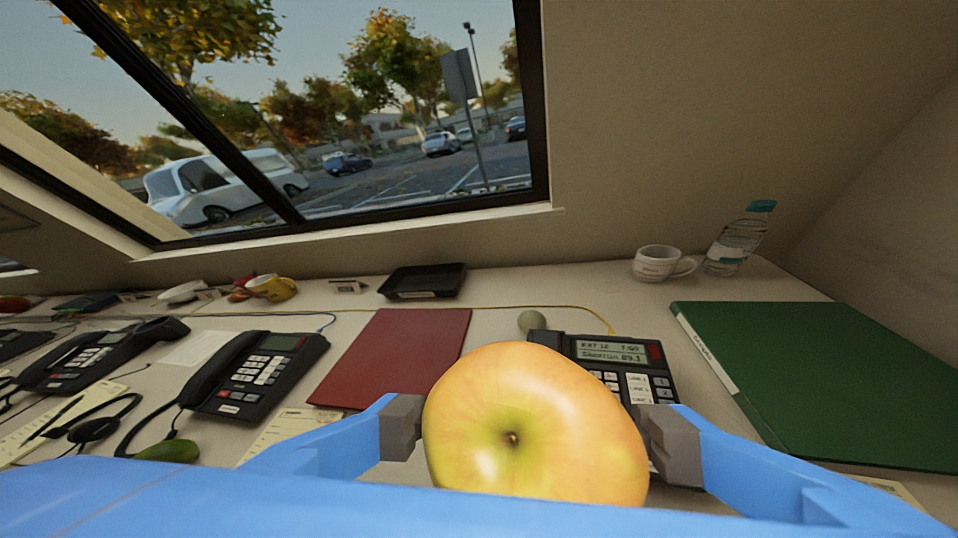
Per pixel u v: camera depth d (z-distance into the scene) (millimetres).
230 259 968
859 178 463
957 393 283
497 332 522
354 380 458
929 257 388
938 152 370
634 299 527
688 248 646
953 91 352
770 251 621
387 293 675
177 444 389
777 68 367
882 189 434
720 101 405
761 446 53
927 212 385
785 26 335
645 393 318
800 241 579
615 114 437
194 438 442
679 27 348
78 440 450
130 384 611
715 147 457
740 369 340
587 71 397
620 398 321
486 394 67
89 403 569
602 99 423
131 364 687
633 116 436
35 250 1116
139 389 588
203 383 474
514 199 669
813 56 353
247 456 388
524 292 623
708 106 412
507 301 605
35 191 862
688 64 376
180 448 386
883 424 268
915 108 382
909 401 283
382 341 537
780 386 314
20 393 670
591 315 512
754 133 433
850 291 492
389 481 327
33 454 482
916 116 388
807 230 562
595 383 70
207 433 446
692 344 412
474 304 620
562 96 427
